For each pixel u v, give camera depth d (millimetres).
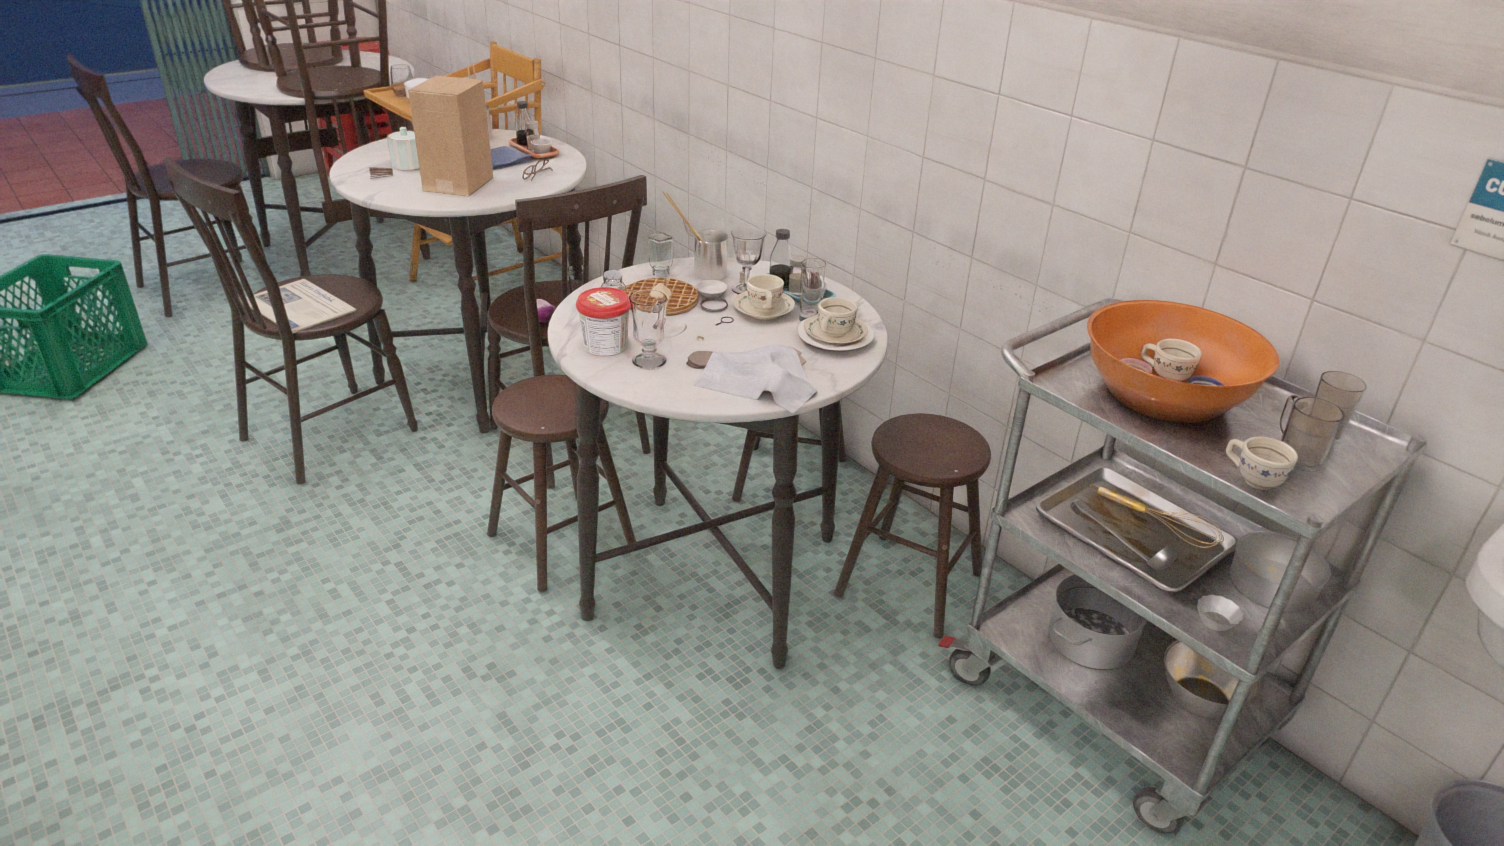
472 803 2073
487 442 3171
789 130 2908
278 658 2383
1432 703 1982
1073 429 2455
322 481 2968
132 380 3396
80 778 2086
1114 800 2141
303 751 2164
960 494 2839
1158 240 2120
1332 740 2178
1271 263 1951
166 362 3504
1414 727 2026
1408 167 1718
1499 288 1671
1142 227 2139
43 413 3209
